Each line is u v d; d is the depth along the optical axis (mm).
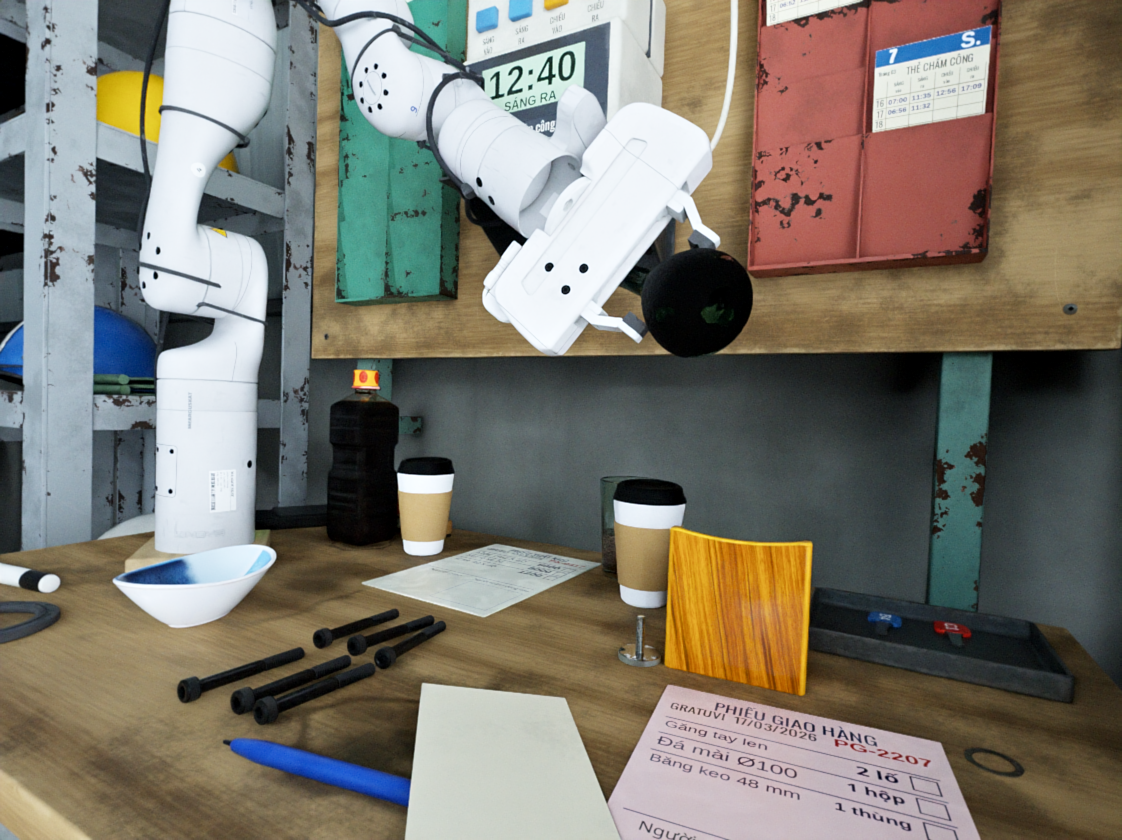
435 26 804
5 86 1384
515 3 619
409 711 337
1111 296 503
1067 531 627
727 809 262
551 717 330
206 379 588
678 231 683
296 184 955
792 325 625
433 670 390
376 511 720
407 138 534
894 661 417
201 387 586
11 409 731
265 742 285
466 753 280
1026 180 530
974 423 565
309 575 589
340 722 323
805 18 581
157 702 337
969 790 283
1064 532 628
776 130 602
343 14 519
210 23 539
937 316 563
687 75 676
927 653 408
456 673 387
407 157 840
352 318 936
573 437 907
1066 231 517
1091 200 509
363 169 882
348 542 714
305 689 338
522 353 785
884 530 708
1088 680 410
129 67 1174
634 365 859
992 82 515
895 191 554
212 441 593
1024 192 531
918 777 290
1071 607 626
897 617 504
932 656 406
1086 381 619
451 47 799
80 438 713
